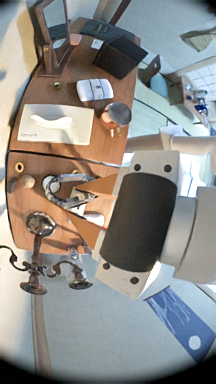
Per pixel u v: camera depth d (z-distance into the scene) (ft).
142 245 0.177
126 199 0.223
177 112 4.685
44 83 0.906
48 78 0.899
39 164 1.152
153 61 2.656
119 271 0.219
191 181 5.541
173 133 1.734
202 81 2.851
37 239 0.981
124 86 1.231
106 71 1.073
